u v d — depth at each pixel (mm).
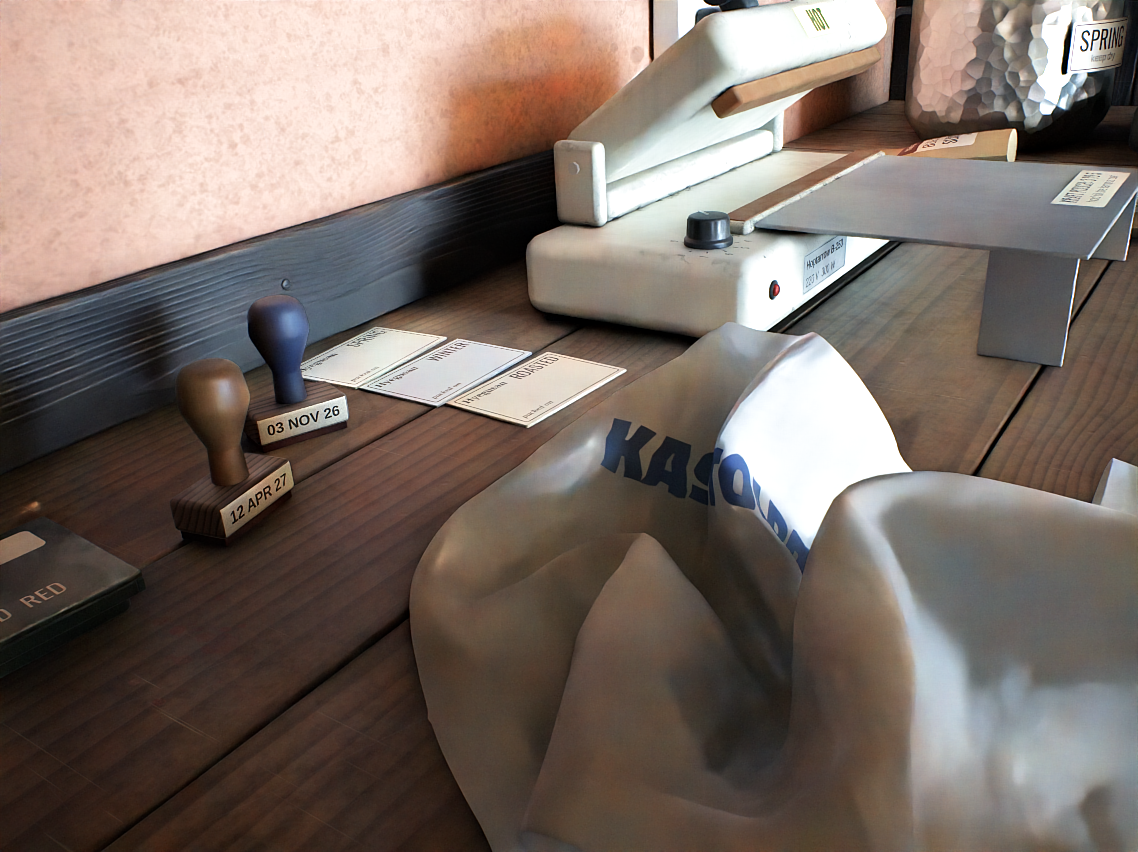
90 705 336
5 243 493
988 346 571
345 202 670
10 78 480
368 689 336
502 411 535
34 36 485
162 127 550
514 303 710
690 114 611
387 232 685
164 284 552
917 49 1148
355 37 650
